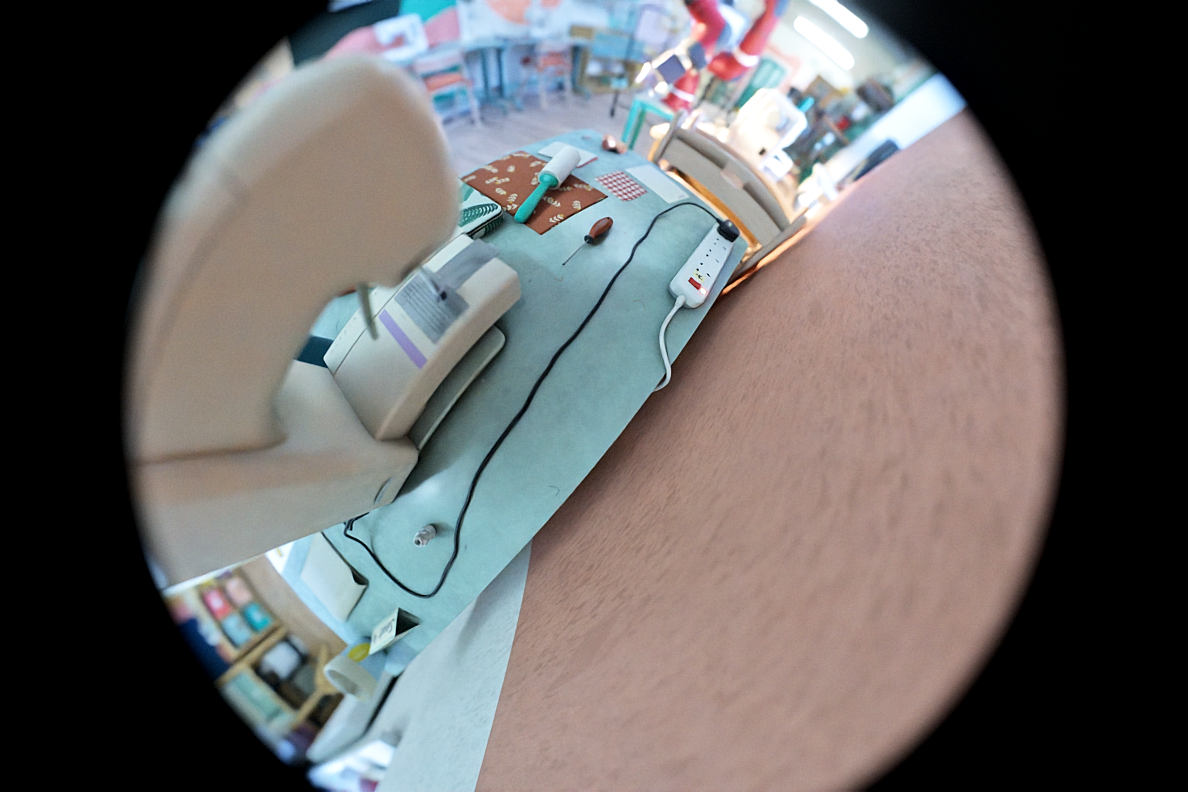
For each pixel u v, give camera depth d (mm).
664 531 211
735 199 388
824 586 58
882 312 100
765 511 130
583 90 1255
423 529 215
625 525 277
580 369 294
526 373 279
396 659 165
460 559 235
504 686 134
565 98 1301
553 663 140
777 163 448
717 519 166
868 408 91
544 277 294
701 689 58
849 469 86
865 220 145
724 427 253
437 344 177
